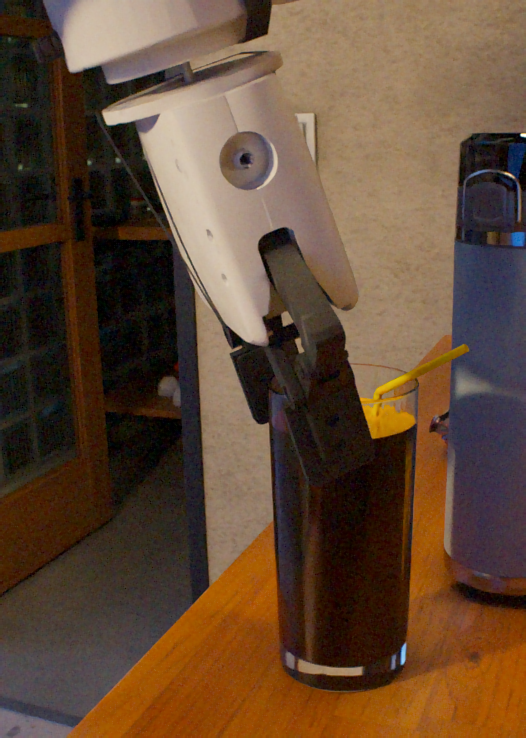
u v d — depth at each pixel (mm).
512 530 486
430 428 744
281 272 333
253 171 338
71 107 2500
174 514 2920
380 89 1231
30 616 2287
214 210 329
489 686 426
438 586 528
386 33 1208
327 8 1228
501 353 466
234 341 438
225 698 425
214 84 323
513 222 441
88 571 2535
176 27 307
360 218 1287
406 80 1215
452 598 513
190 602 2352
